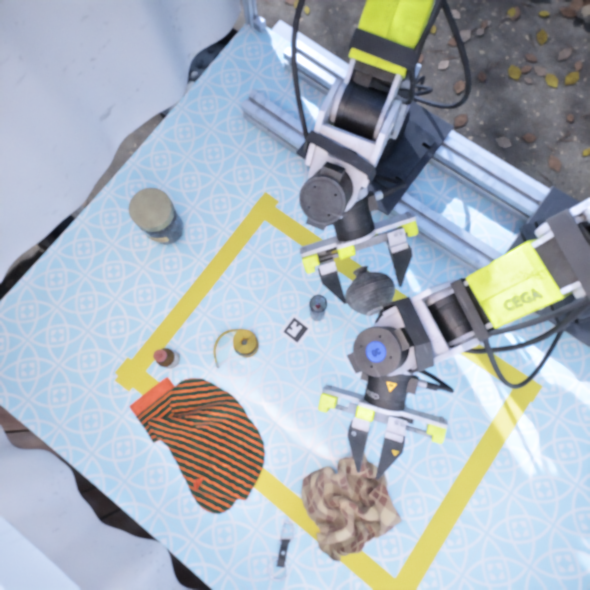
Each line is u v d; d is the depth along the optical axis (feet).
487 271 1.706
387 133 1.773
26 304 2.773
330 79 2.905
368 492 2.448
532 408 2.579
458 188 2.872
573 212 1.490
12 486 2.088
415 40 1.667
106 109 2.727
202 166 2.945
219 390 2.630
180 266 2.804
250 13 3.036
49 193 2.650
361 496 2.437
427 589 2.400
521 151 5.807
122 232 2.859
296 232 2.835
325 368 2.650
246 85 3.062
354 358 1.762
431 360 1.747
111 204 2.901
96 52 2.420
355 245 2.080
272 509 2.495
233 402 2.604
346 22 6.267
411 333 1.733
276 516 2.487
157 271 2.800
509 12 6.216
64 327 2.738
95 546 2.205
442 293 1.841
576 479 2.498
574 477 2.500
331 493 2.493
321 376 2.640
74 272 2.810
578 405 2.578
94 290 2.783
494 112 5.931
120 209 2.892
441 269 2.763
